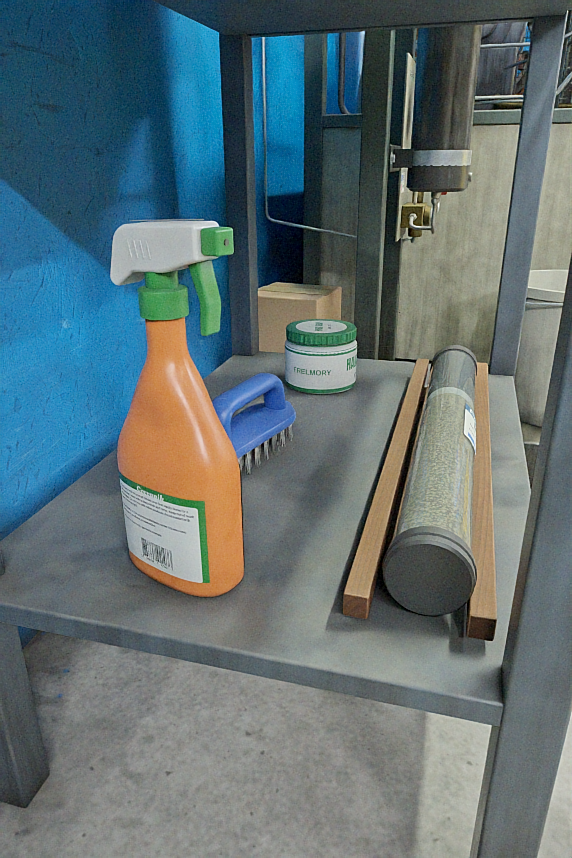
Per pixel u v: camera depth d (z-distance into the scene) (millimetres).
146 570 495
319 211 1382
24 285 687
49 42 686
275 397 726
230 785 592
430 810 568
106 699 687
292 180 1641
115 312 873
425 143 982
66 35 712
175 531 456
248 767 609
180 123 1002
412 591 436
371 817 562
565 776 598
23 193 671
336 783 593
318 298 1181
